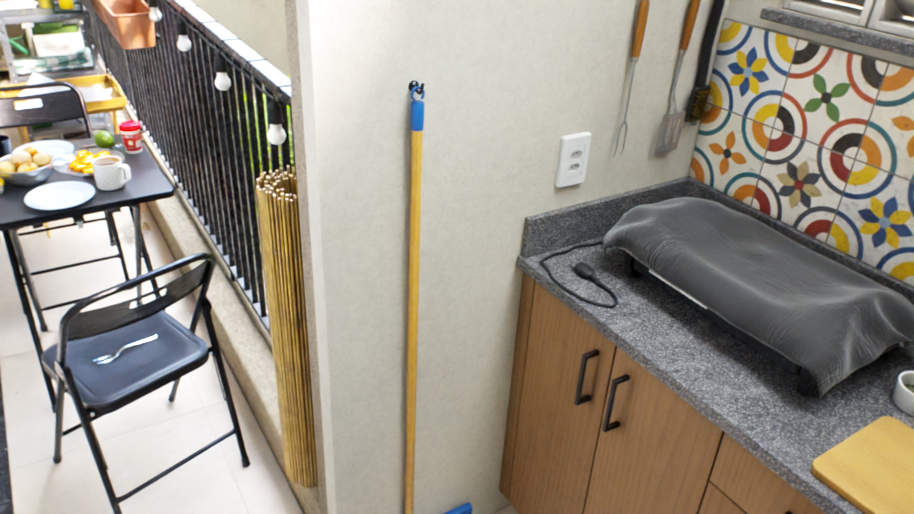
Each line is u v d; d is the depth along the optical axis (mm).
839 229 1552
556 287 1575
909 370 1371
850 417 1248
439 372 1728
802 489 1127
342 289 1458
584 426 1639
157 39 3109
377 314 1539
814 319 1257
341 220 1381
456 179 1484
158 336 2087
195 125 2784
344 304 1479
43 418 2389
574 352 1607
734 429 1221
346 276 1449
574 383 1634
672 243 1489
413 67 1312
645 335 1429
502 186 1560
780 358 1300
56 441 2101
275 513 2102
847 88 1467
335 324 1491
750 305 1322
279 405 1793
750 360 1375
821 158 1551
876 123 1433
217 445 2321
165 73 3097
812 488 1110
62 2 3418
